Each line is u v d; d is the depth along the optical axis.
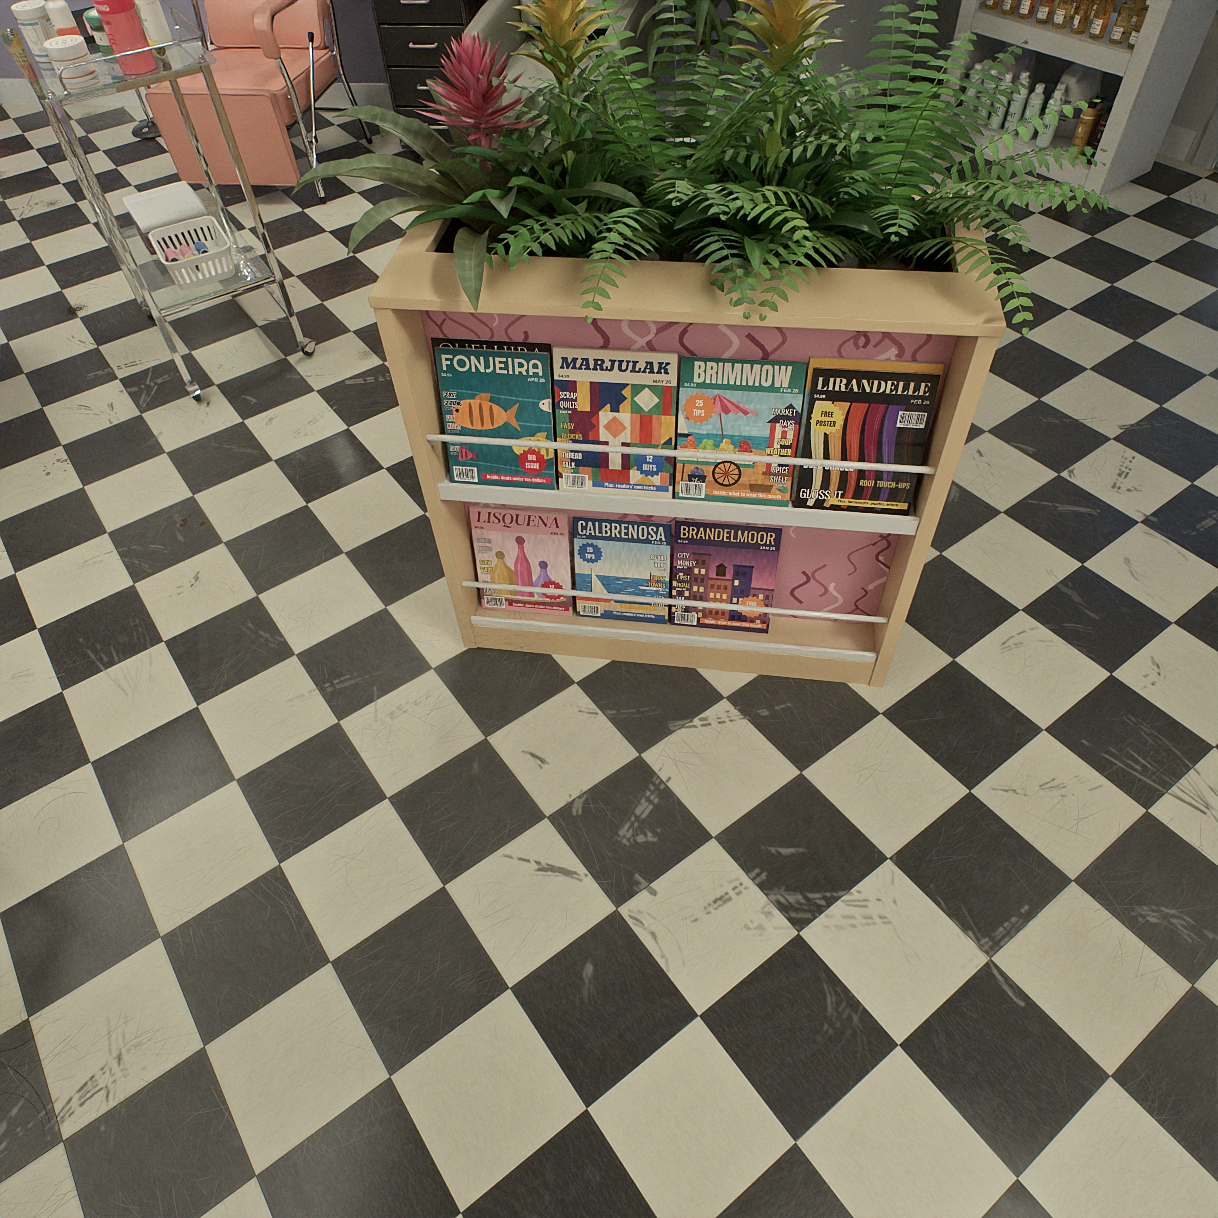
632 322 1.469
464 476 1.696
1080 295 2.918
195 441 2.599
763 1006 1.519
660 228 1.433
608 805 1.779
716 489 1.631
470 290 1.300
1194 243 3.104
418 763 1.860
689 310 1.315
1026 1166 1.354
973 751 1.826
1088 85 3.397
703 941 1.595
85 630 2.137
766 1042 1.482
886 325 1.284
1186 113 3.440
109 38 2.098
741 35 1.361
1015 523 2.248
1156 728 1.844
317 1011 1.543
